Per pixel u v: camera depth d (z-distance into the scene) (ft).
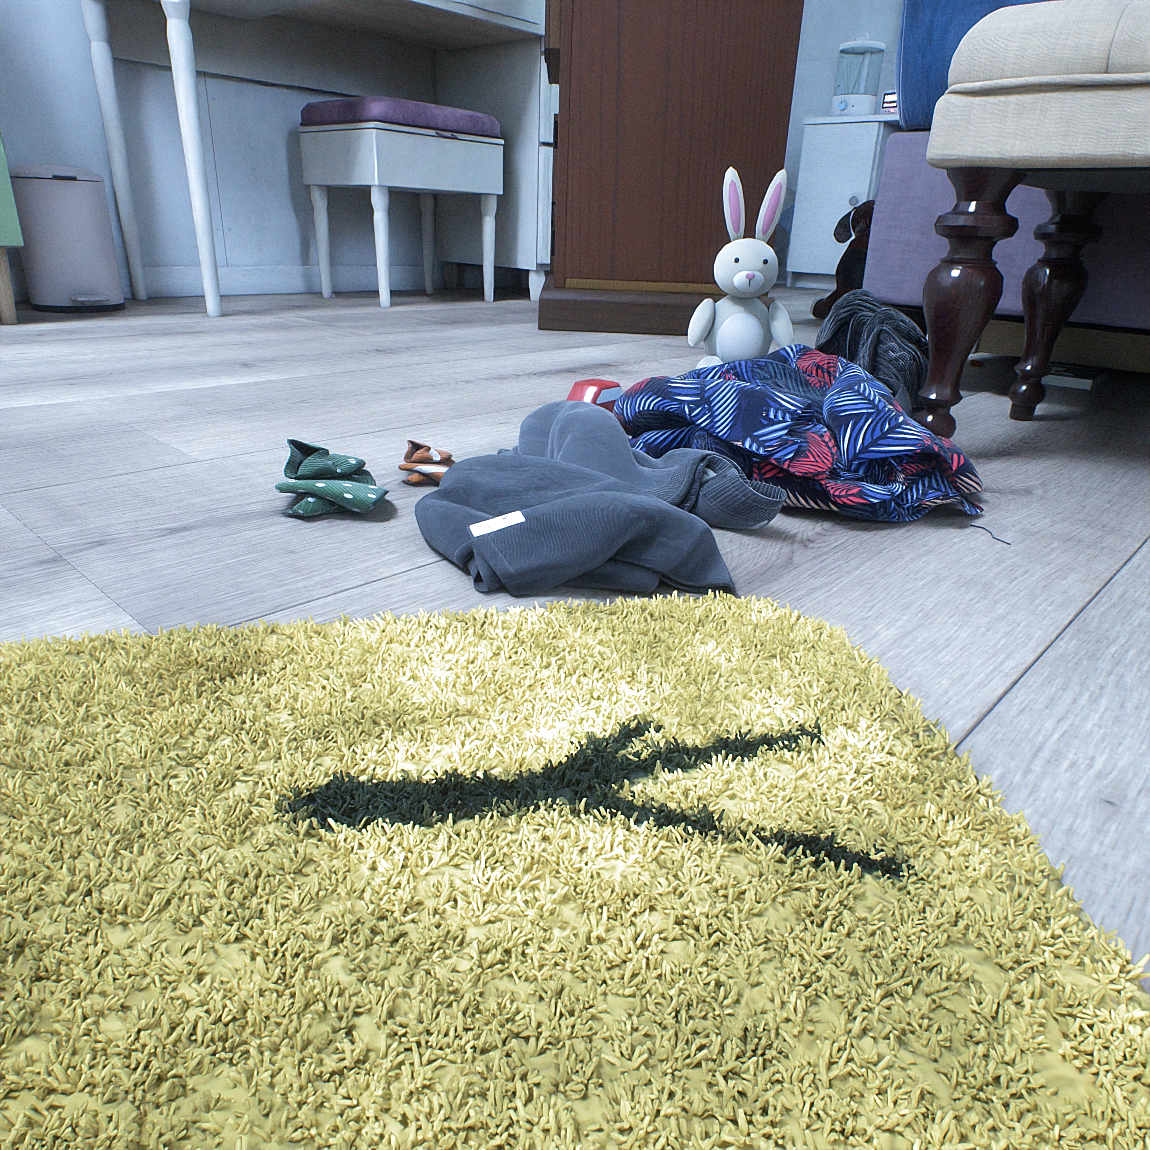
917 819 0.989
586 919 0.809
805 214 10.776
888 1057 0.694
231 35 6.331
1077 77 2.111
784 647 1.371
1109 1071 0.701
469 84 7.388
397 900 0.838
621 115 5.191
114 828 0.925
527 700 1.202
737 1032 0.710
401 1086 0.665
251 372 3.716
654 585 1.627
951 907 0.842
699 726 1.143
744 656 1.341
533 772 1.042
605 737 1.112
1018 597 1.713
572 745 1.087
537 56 6.784
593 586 1.647
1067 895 0.887
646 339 5.373
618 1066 0.688
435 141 6.418
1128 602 1.713
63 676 1.212
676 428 2.314
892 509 2.081
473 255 7.927
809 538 1.993
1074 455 2.891
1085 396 4.032
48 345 4.176
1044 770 1.154
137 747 1.059
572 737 1.113
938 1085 0.684
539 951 0.782
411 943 0.787
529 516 1.638
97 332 4.662
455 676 1.244
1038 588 1.762
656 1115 0.651
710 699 1.212
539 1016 0.728
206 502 2.056
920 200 3.671
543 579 1.610
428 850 0.913
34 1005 0.712
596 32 5.014
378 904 0.829
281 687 1.212
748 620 1.460
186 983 0.744
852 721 1.154
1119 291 3.252
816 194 10.609
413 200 7.998
